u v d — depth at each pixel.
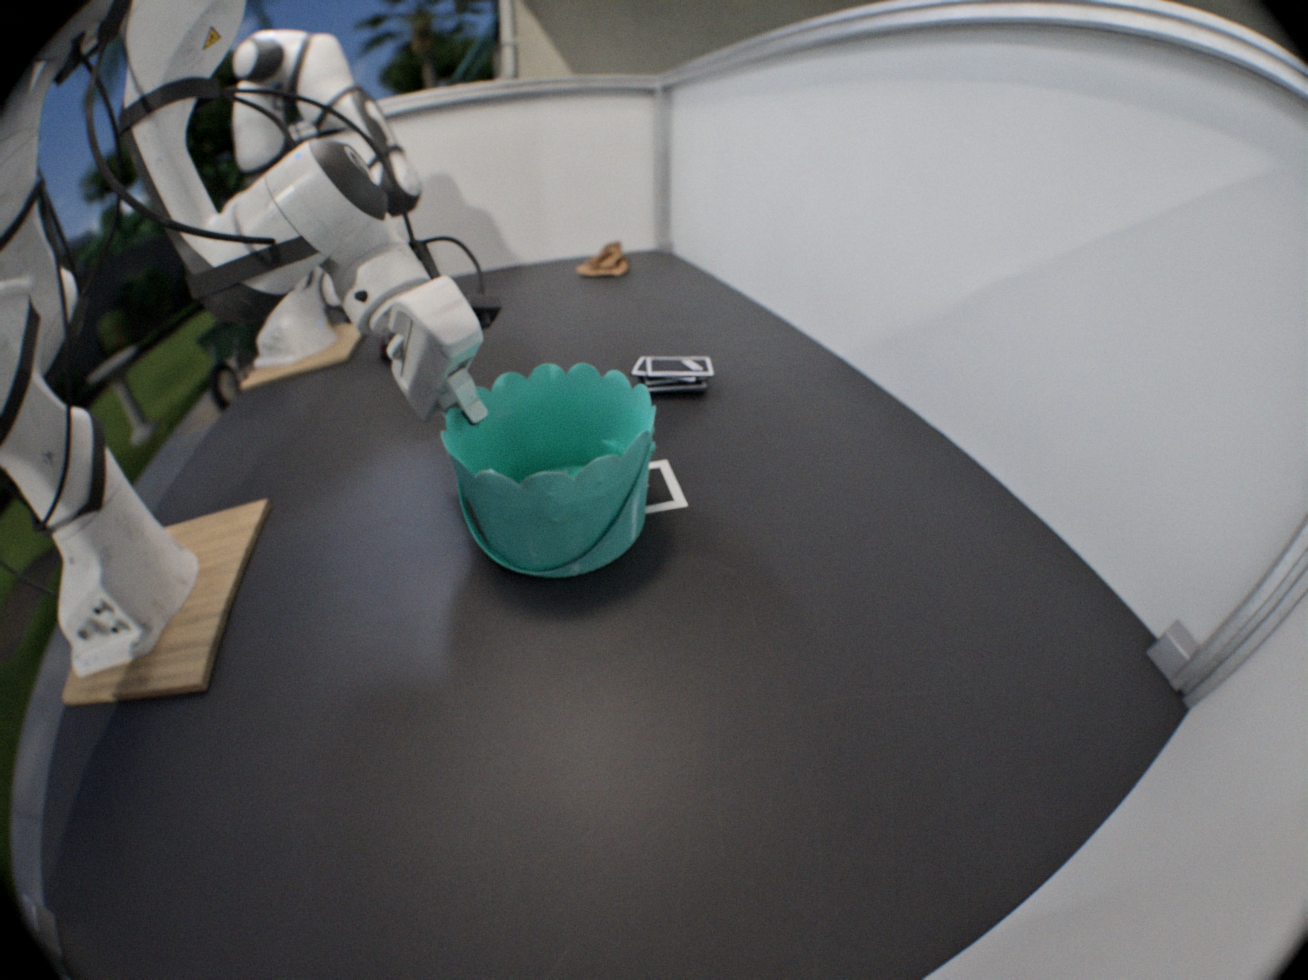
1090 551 0.411
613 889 0.228
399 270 0.364
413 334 0.367
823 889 0.223
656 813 0.266
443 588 0.404
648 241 1.473
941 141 0.451
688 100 1.053
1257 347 0.190
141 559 0.301
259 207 0.241
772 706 0.324
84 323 3.443
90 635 0.247
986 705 0.309
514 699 0.326
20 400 0.141
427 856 0.232
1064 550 0.433
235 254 0.247
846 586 0.409
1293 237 0.118
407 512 0.482
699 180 1.137
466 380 0.399
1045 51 0.264
